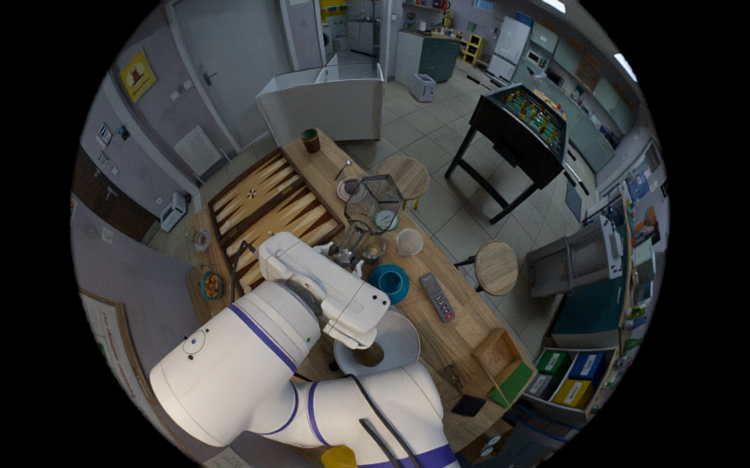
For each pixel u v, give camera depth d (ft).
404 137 5.952
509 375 1.107
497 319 1.479
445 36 5.486
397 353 1.359
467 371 1.263
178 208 4.309
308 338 0.497
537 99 3.482
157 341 0.909
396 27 5.213
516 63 7.035
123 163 1.740
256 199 2.065
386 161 3.544
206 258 1.741
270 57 4.013
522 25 4.127
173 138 3.250
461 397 1.122
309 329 0.510
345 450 0.809
